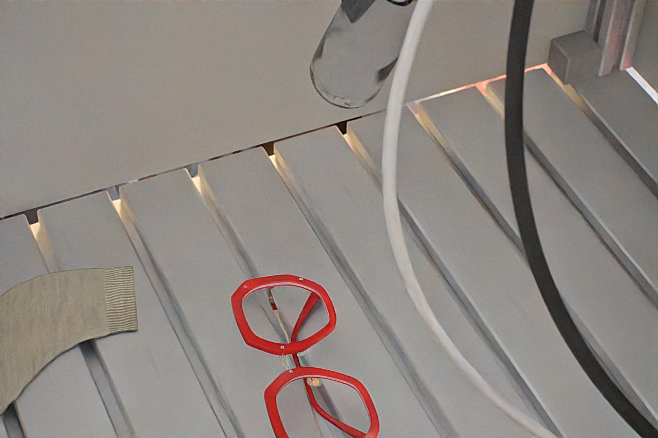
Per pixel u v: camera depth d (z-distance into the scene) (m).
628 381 0.850
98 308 0.876
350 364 0.852
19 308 0.874
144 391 0.834
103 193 0.952
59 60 0.865
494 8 0.998
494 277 0.906
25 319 0.868
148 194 0.952
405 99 1.022
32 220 1.724
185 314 0.877
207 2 0.884
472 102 1.029
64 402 0.827
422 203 0.953
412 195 0.958
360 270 0.907
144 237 0.925
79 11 0.847
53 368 0.844
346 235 0.929
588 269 0.913
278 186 0.961
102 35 0.866
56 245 0.916
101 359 0.852
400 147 0.992
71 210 0.939
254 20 0.910
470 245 0.926
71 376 0.840
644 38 1.035
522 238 0.432
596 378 0.454
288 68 0.952
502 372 0.851
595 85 1.046
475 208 0.951
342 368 0.850
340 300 0.889
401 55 0.399
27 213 1.733
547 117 1.019
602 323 0.881
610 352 0.864
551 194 0.962
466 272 0.909
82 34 0.859
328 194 0.957
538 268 0.435
